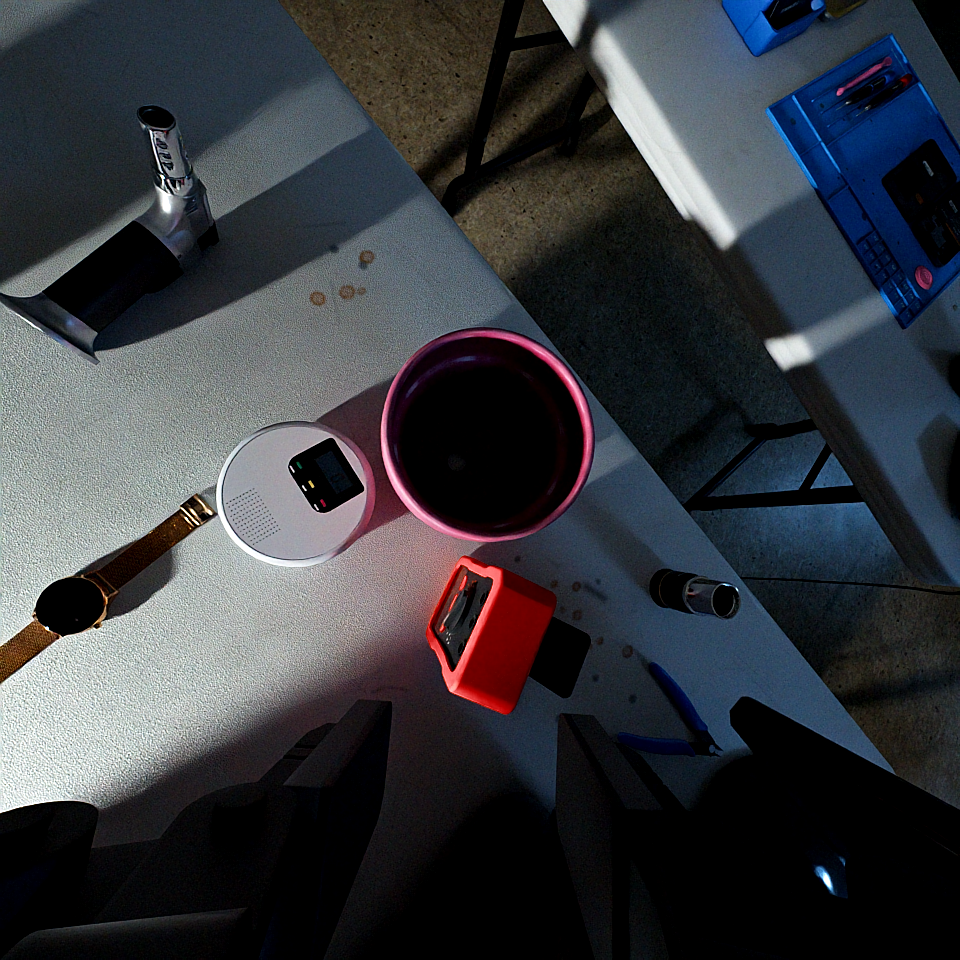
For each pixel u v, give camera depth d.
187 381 0.330
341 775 0.055
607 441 0.424
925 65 0.643
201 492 0.324
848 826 0.247
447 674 0.244
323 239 0.370
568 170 1.195
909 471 0.535
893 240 0.573
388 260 0.384
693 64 0.513
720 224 0.506
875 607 1.323
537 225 1.148
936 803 0.209
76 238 0.320
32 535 0.294
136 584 0.306
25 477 0.296
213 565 0.321
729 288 0.543
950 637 1.397
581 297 1.160
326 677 0.333
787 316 0.511
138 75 0.344
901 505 0.533
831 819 0.259
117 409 0.315
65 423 0.306
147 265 0.297
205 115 0.355
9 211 0.311
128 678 0.299
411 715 0.346
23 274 0.309
